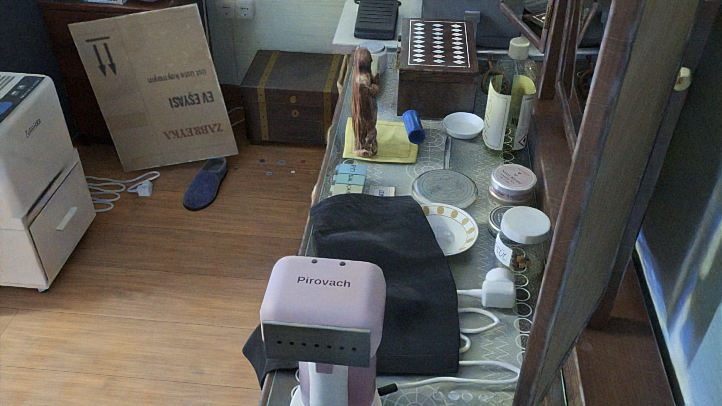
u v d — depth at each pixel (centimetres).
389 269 95.5
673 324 80.6
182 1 232.1
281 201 232.7
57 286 200.5
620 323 83.7
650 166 67.9
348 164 113.7
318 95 241.3
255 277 204.2
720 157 71.6
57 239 194.3
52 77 232.3
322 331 54.9
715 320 69.9
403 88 126.5
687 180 79.7
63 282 201.8
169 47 222.0
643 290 91.5
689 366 75.3
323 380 64.6
